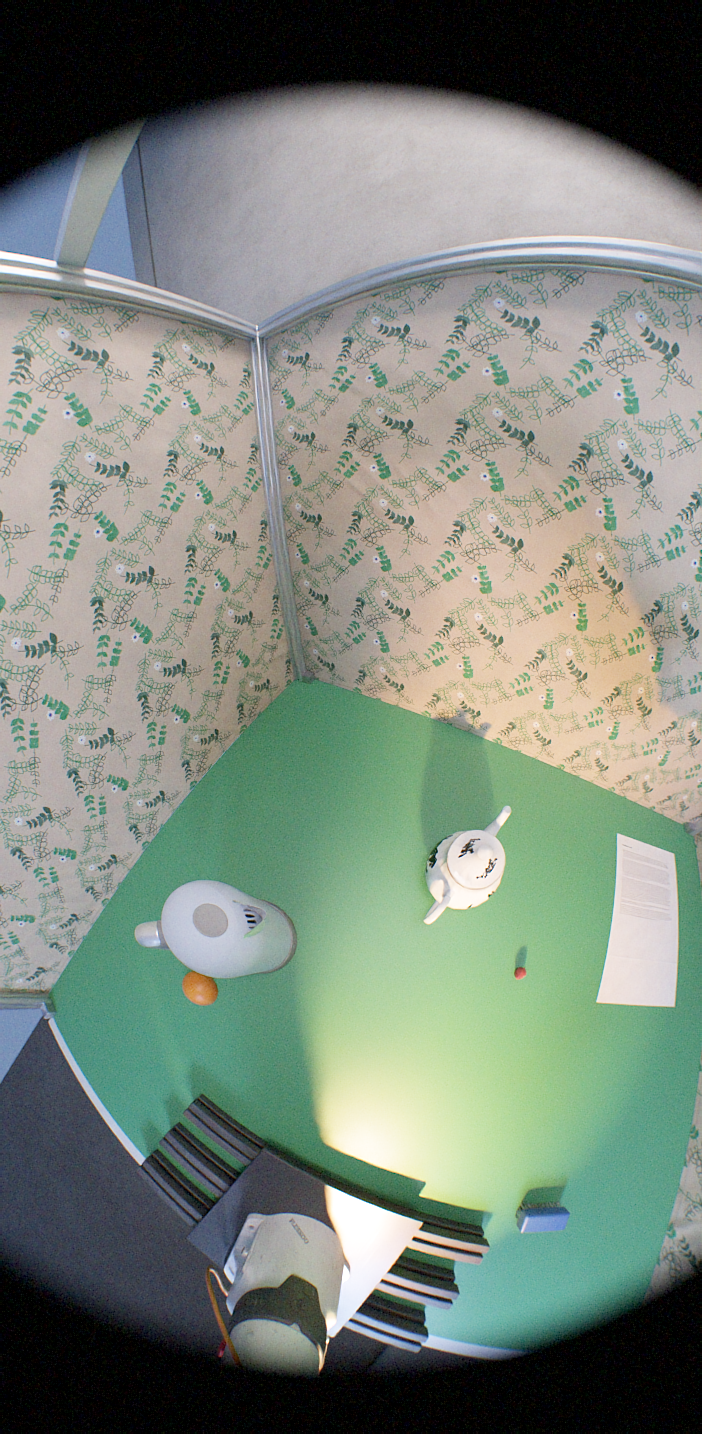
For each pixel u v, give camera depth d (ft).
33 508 0.349
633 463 0.383
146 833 1.640
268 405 0.924
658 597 0.726
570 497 0.742
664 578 0.637
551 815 1.694
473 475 0.958
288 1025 0.902
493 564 1.303
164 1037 0.684
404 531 1.434
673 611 0.692
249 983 1.079
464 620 1.675
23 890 0.623
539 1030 0.668
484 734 2.223
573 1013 0.664
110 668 1.120
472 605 1.570
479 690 1.978
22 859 0.654
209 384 0.584
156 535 1.021
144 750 1.511
